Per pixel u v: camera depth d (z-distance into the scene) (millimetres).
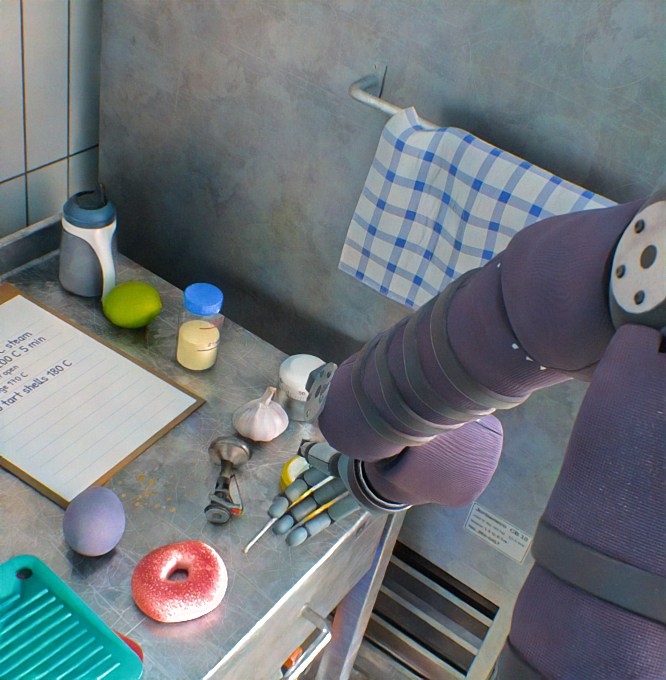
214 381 1162
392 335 568
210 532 982
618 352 346
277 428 1076
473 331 480
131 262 1320
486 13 925
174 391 1130
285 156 1151
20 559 901
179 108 1216
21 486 983
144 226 1360
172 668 855
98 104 1373
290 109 1115
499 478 1187
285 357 1222
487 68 950
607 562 329
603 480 339
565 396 1074
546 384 478
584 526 340
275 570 960
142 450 1049
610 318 382
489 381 495
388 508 750
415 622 1548
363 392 592
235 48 1121
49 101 1290
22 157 1300
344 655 1386
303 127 1116
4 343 1140
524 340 439
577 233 406
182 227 1314
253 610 919
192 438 1081
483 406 521
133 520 976
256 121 1153
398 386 559
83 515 899
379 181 987
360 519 1036
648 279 338
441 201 979
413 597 1498
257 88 1129
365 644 1587
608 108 898
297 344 1288
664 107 868
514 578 1251
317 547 993
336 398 632
